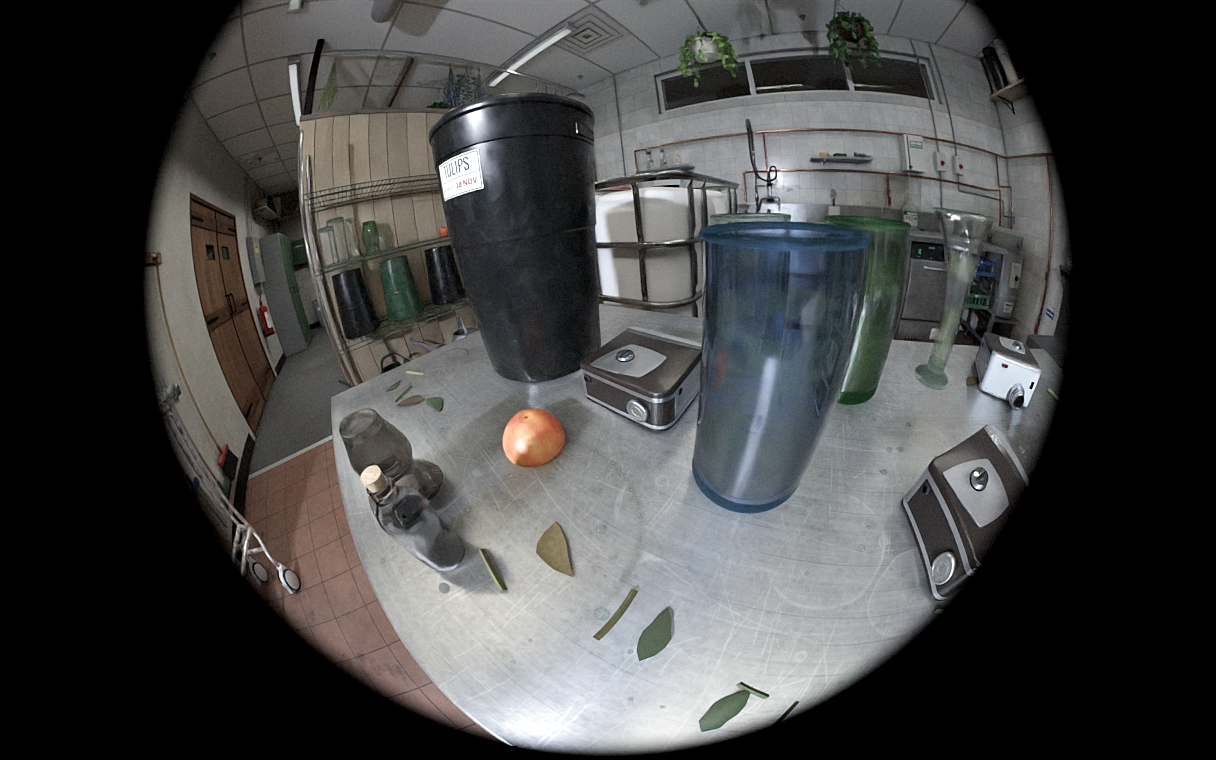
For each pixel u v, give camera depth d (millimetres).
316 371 1841
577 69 2410
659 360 278
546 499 181
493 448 238
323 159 971
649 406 240
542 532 150
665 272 924
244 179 1139
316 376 1744
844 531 93
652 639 65
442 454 223
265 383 1224
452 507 163
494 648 53
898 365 231
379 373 1413
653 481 192
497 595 94
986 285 726
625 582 109
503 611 83
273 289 1933
